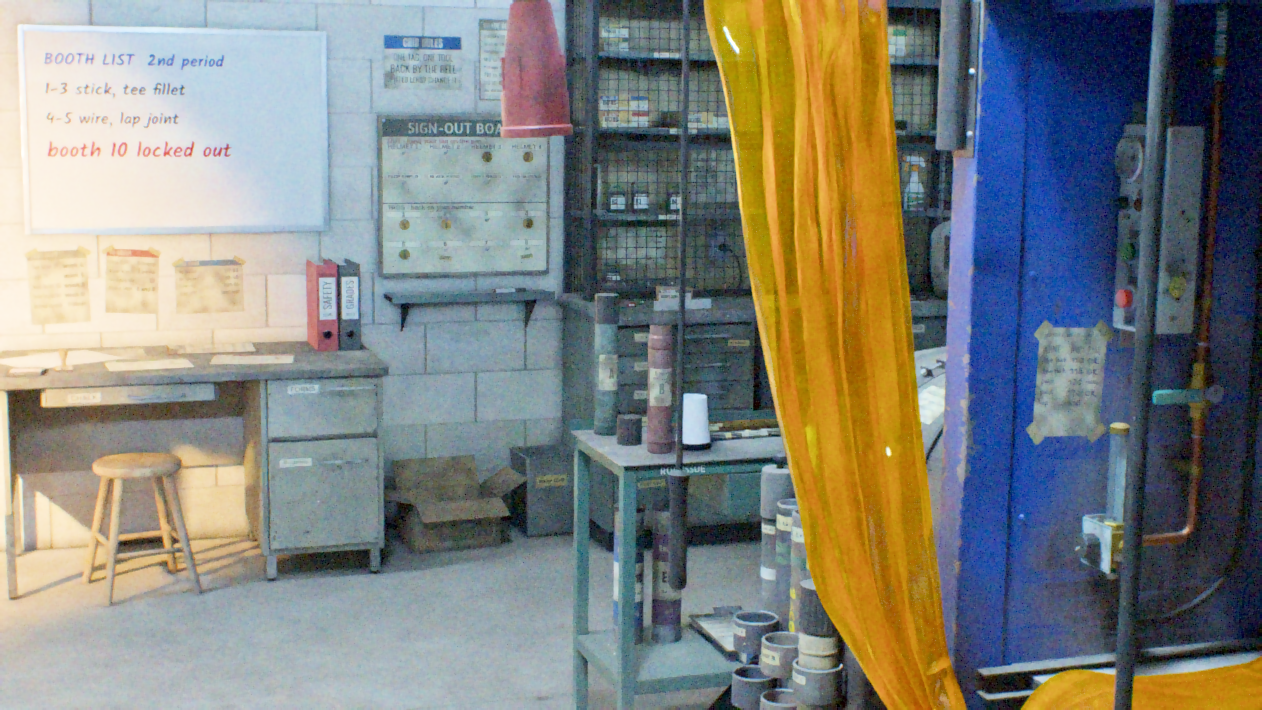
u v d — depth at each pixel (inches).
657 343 166.38
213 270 250.14
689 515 251.79
